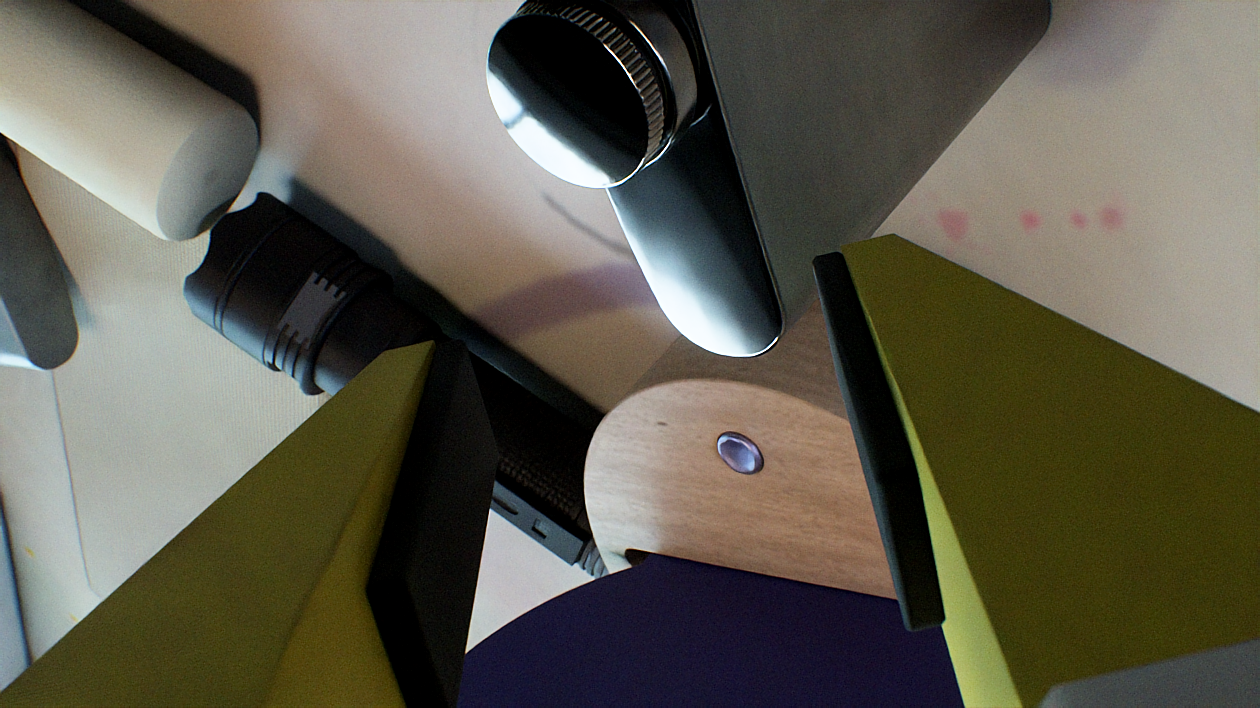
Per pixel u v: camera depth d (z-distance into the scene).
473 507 0.102
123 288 0.508
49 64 0.410
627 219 0.230
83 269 0.517
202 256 0.470
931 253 0.102
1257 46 0.261
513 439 0.403
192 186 0.411
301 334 0.410
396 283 0.431
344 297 0.410
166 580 0.080
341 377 0.412
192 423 0.534
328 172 0.420
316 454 0.093
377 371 0.107
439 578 0.089
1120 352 0.077
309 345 0.409
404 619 0.082
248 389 0.499
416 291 0.428
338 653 0.075
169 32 0.424
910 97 0.245
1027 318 0.086
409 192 0.406
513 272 0.402
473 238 0.403
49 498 0.649
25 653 0.769
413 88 0.383
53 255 0.517
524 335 0.414
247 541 0.082
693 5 0.202
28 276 0.511
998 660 0.056
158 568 0.082
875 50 0.236
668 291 0.233
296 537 0.081
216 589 0.077
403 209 0.411
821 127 0.227
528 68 0.204
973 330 0.086
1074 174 0.296
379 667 0.081
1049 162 0.297
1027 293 0.318
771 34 0.215
